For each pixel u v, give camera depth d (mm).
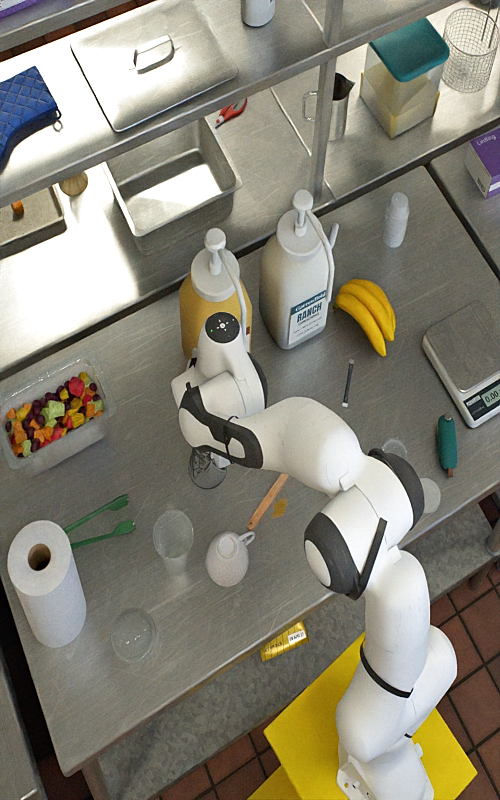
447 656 1578
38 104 1874
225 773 2623
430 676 1556
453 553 2682
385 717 1501
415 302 2277
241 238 2338
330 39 2021
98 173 2409
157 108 1913
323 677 1936
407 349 2212
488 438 2113
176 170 2426
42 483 2001
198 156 2453
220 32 2040
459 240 2374
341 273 2305
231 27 2049
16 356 2143
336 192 2425
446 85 2630
